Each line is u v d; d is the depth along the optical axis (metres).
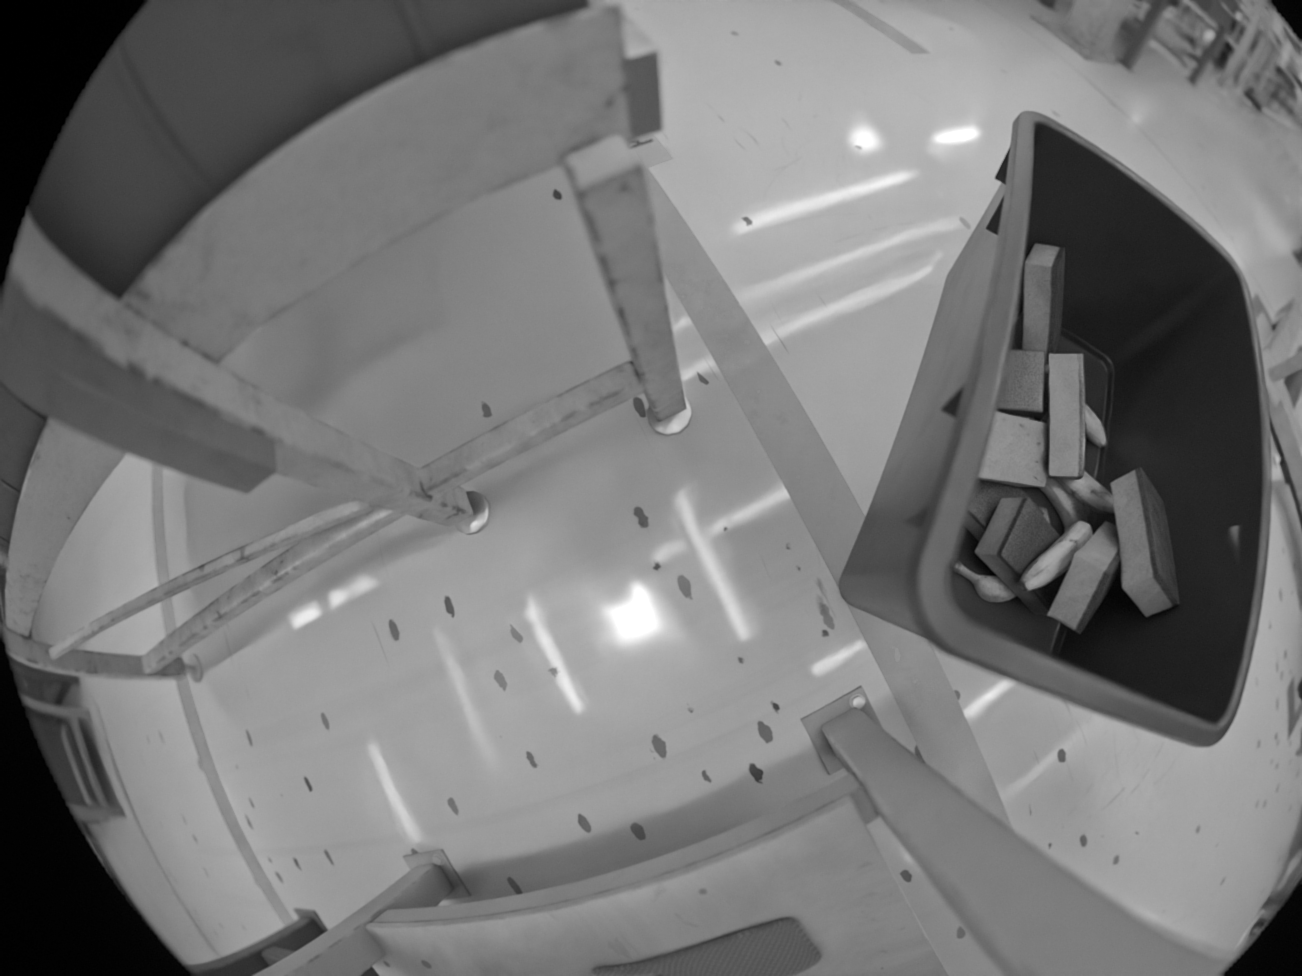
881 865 0.303
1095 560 0.383
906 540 0.365
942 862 0.189
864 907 0.291
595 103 0.213
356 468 0.341
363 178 0.179
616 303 0.333
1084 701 0.230
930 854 0.202
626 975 0.267
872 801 0.334
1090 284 0.531
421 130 0.176
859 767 0.362
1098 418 0.608
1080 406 0.456
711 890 0.303
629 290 0.324
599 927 0.291
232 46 0.076
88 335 0.086
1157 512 0.386
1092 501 0.508
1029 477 0.491
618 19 0.170
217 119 0.101
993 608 0.544
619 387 0.470
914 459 0.450
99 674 0.260
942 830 0.218
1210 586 0.298
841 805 0.321
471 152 0.204
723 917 0.294
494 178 0.227
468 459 0.455
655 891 0.303
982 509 0.532
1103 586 0.366
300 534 0.389
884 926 0.282
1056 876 0.127
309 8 0.090
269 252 0.175
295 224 0.174
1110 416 0.593
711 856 0.323
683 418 0.613
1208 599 0.295
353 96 0.146
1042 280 0.491
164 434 0.148
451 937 0.278
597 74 0.196
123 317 0.115
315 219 0.180
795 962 0.268
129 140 0.062
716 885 0.304
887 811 0.274
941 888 0.185
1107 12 0.757
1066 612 0.403
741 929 0.290
